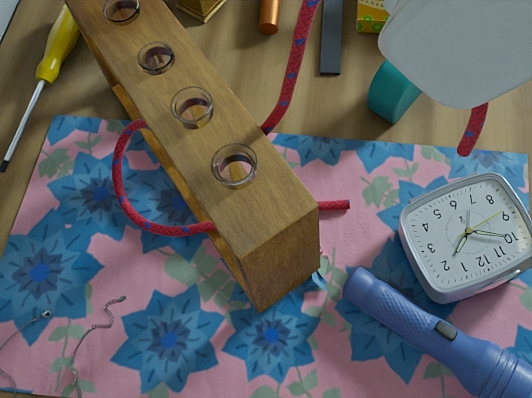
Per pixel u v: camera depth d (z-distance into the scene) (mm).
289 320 536
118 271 557
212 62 674
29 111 630
